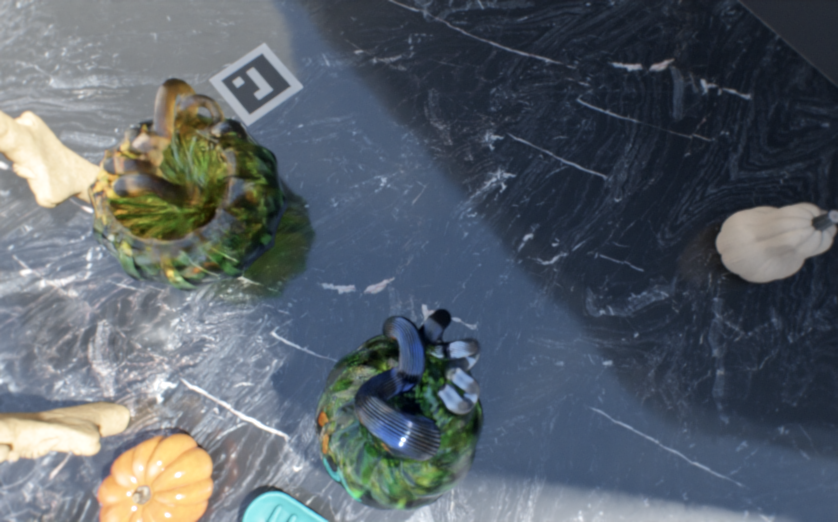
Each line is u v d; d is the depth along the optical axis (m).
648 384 0.410
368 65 0.490
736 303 0.431
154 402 0.398
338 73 0.486
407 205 0.450
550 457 0.393
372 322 0.420
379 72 0.488
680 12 0.515
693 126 0.478
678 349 0.419
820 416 0.406
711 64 0.498
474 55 0.495
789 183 0.464
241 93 0.478
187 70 0.484
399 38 0.499
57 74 0.480
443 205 0.450
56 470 0.383
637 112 0.481
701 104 0.485
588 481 0.389
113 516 0.328
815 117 0.484
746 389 0.411
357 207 0.448
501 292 0.429
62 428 0.311
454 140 0.469
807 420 0.405
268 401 0.400
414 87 0.484
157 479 0.336
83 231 0.436
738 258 0.410
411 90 0.483
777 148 0.474
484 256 0.438
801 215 0.365
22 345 0.408
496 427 0.398
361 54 0.493
